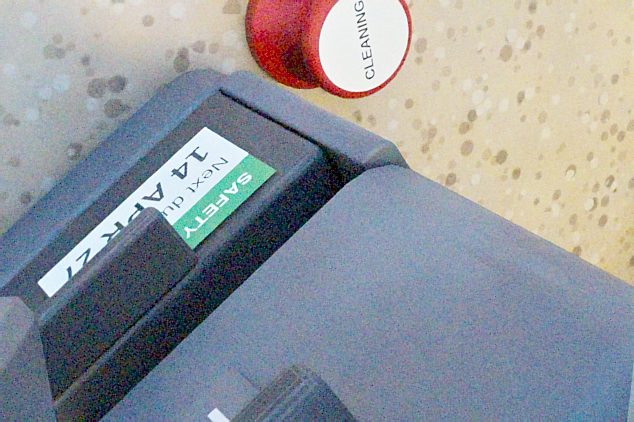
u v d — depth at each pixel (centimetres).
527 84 28.1
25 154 21.5
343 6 21.6
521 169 29.1
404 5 22.4
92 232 19.5
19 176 21.6
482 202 28.7
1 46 20.4
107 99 22.0
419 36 25.7
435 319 14.4
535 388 12.9
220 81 21.4
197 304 17.8
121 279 16.9
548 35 27.9
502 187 28.9
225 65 23.2
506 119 28.1
